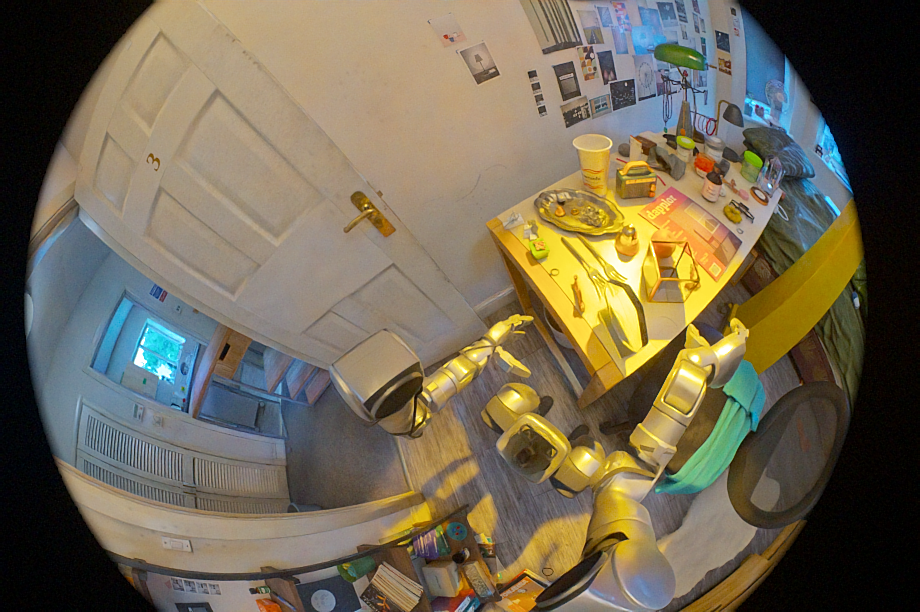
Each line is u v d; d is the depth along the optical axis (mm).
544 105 588
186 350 2373
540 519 758
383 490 1159
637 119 652
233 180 388
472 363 461
